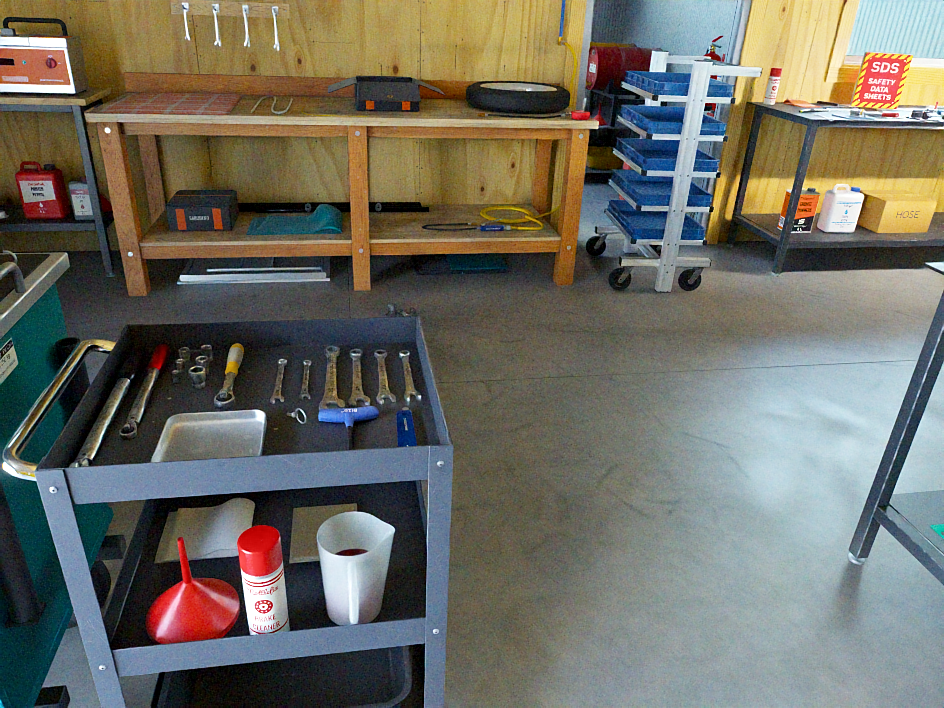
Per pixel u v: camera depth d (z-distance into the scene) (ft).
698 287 13.260
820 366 10.507
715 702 5.350
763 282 13.649
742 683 5.511
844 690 5.492
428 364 4.029
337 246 12.063
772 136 14.907
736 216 15.217
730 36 14.092
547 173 14.249
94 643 3.472
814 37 14.115
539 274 13.536
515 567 6.534
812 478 7.973
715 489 7.717
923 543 5.995
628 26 22.208
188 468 3.130
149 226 13.581
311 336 4.546
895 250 15.867
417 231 12.609
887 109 14.042
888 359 10.817
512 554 6.685
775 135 14.908
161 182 13.083
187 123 10.877
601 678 5.499
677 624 6.010
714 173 12.063
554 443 8.391
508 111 11.955
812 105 14.150
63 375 3.768
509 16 12.988
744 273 14.069
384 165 13.815
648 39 20.796
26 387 4.093
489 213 13.854
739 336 11.351
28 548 4.036
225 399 3.849
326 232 12.309
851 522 7.311
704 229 12.564
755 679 5.549
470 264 13.567
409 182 14.047
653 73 13.121
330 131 11.284
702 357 10.615
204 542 4.460
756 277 13.888
